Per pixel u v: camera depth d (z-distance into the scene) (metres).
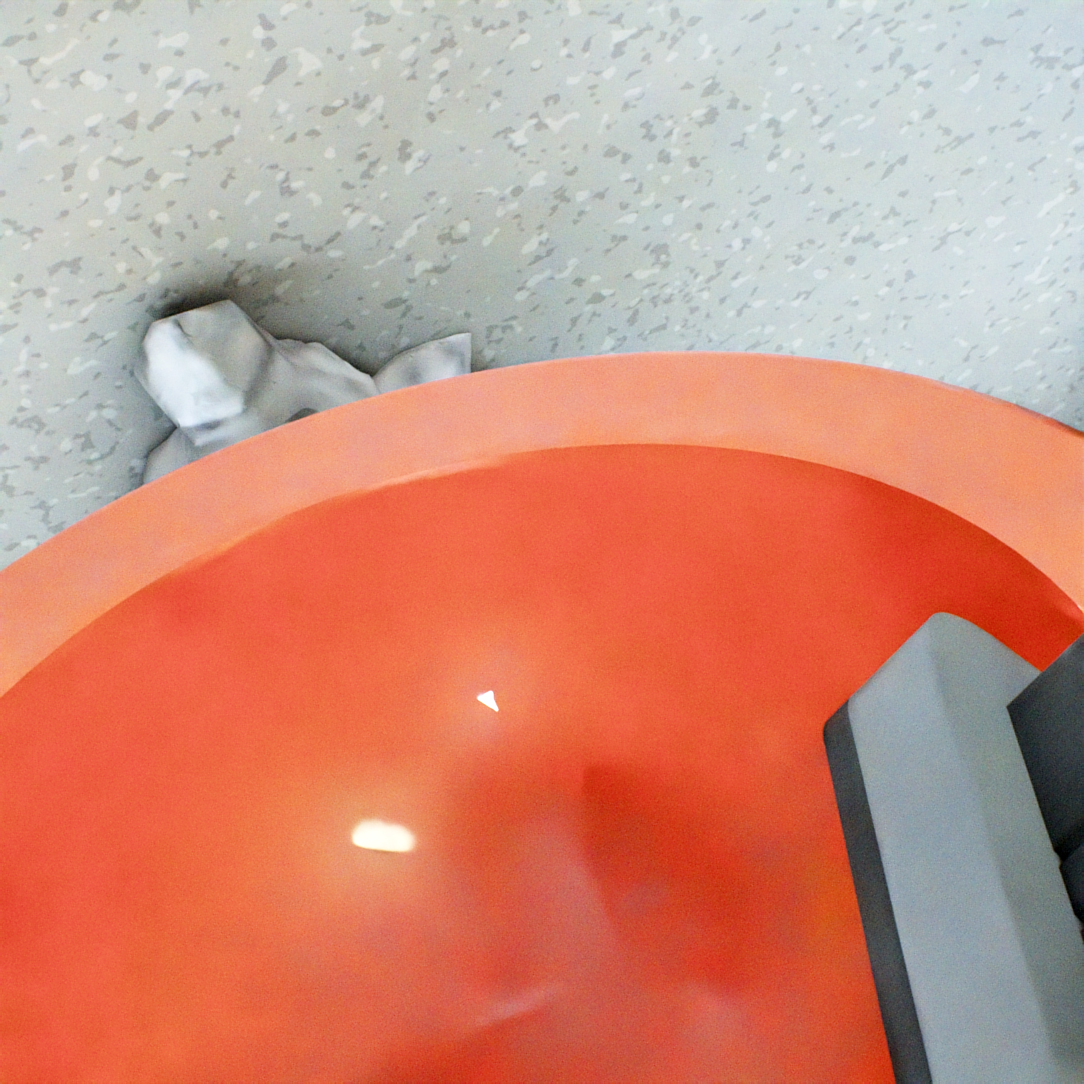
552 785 0.170
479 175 0.365
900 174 0.401
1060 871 0.101
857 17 0.369
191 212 0.349
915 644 0.112
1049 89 0.399
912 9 0.373
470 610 0.169
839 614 0.161
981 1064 0.091
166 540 0.165
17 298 0.349
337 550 0.166
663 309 0.405
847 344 0.431
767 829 0.165
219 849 0.166
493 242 0.377
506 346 0.397
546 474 0.165
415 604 0.168
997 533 0.148
